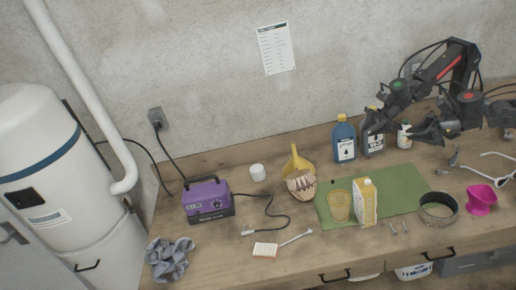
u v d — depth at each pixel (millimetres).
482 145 1393
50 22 1076
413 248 1107
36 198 1150
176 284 1189
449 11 1313
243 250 1241
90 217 1301
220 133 1550
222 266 1206
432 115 1049
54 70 1299
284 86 1438
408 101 1175
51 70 1298
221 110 1478
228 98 1446
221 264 1214
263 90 1439
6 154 1054
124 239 1461
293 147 1409
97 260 1399
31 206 1169
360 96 1505
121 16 1206
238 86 1417
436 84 1249
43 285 1674
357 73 1435
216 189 1335
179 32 1260
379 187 1331
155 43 1275
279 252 1201
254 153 1603
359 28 1318
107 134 1327
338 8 1265
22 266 1571
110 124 1317
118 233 1427
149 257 1237
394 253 1113
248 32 1285
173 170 1617
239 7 1228
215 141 1574
